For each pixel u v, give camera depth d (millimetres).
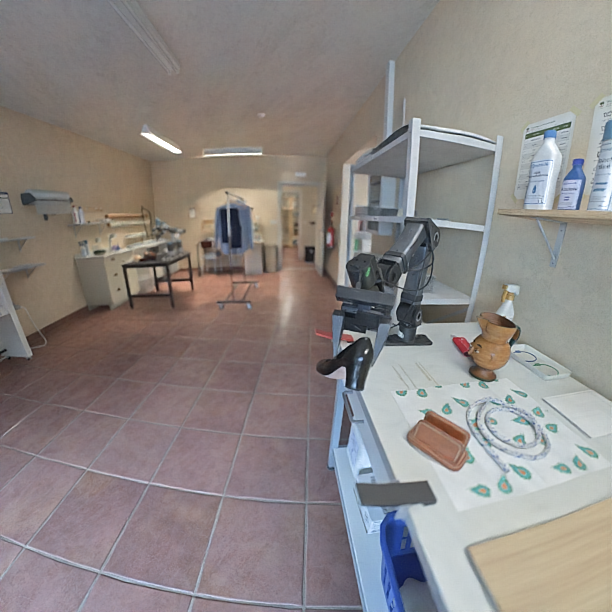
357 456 968
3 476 958
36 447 1165
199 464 1240
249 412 1665
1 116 1771
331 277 5088
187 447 1341
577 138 571
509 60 743
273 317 3288
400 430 489
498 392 580
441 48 1129
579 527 254
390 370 703
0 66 1251
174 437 1403
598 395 520
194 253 5890
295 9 1215
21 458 1077
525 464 376
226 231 3230
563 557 226
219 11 1201
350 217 1832
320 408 1723
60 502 914
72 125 2550
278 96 2460
